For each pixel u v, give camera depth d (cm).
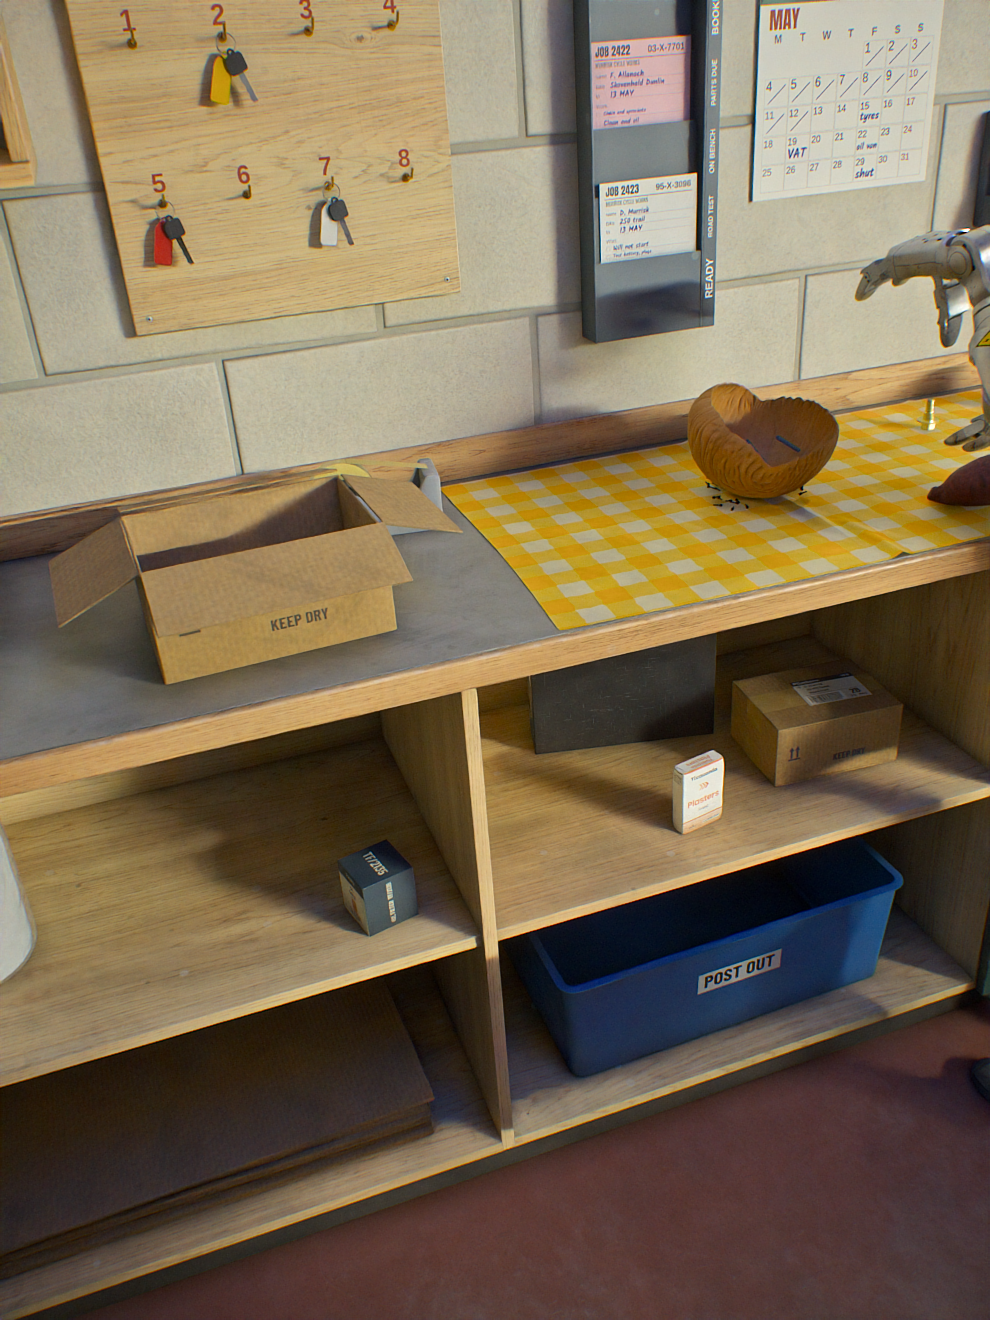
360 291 153.9
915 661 179.5
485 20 146.3
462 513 159.2
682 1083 169.6
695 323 168.8
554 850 158.2
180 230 141.5
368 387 162.1
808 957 175.6
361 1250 160.5
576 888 151.0
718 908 200.2
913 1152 168.5
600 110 153.3
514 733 184.9
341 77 141.8
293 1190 157.3
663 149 157.7
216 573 115.9
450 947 143.7
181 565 116.3
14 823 171.9
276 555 118.3
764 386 182.4
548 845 159.3
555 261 163.3
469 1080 171.8
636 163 157.3
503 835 161.8
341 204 146.5
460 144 152.3
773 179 167.9
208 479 160.5
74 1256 150.7
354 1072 165.1
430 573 142.4
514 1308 151.9
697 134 158.2
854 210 175.2
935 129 173.9
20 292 142.6
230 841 164.6
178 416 155.3
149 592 113.4
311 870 157.8
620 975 161.3
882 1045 186.0
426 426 167.6
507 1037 178.6
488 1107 166.7
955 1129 171.5
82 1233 148.7
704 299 167.4
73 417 150.9
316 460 164.3
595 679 173.8
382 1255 159.6
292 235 147.9
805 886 201.0
